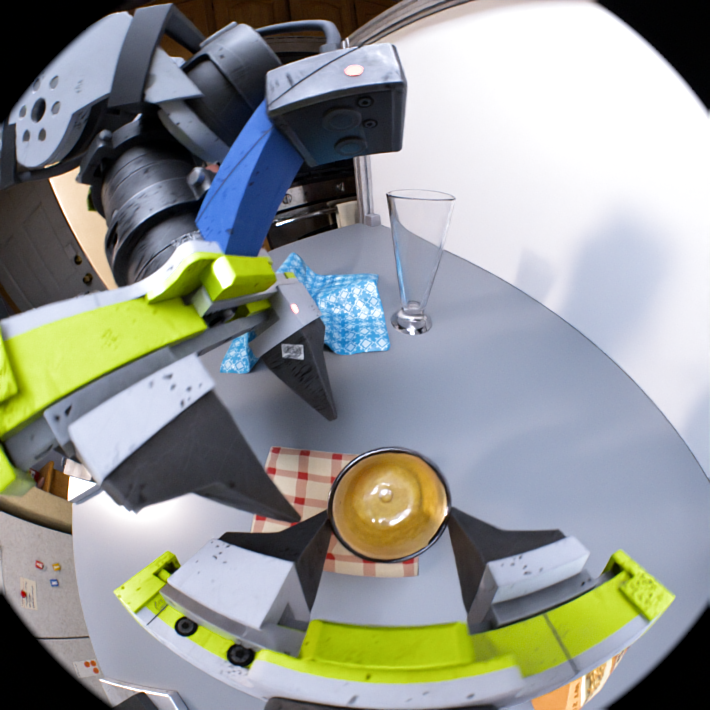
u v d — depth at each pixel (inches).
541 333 11.28
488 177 11.44
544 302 12.93
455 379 9.88
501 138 8.56
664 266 3.97
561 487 5.78
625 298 7.06
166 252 2.07
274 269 19.53
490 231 14.15
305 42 13.50
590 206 6.62
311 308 5.48
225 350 12.66
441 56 6.12
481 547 2.18
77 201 7.41
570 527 4.62
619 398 7.40
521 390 9.01
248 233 2.69
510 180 10.21
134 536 5.08
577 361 9.55
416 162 15.74
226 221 2.27
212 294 2.41
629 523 3.43
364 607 4.36
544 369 9.57
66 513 11.04
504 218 12.45
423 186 16.99
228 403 10.04
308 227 34.49
